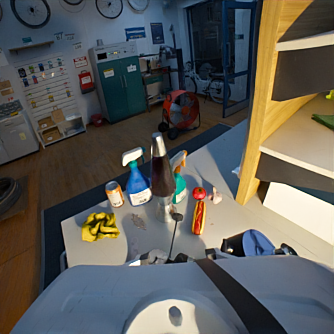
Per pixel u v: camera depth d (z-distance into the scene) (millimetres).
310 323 53
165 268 110
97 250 520
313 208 423
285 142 440
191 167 850
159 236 541
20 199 1852
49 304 85
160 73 3958
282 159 403
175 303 63
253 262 99
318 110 578
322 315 68
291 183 418
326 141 411
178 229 553
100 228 560
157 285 91
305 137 442
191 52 4650
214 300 77
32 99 3169
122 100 3751
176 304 63
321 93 728
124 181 2087
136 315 64
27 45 2729
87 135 3557
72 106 3669
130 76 3666
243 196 564
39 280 1127
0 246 1419
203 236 509
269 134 480
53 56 3129
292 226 473
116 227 581
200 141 2623
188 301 62
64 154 2957
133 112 3995
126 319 70
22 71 2870
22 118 2796
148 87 4588
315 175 365
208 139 2632
